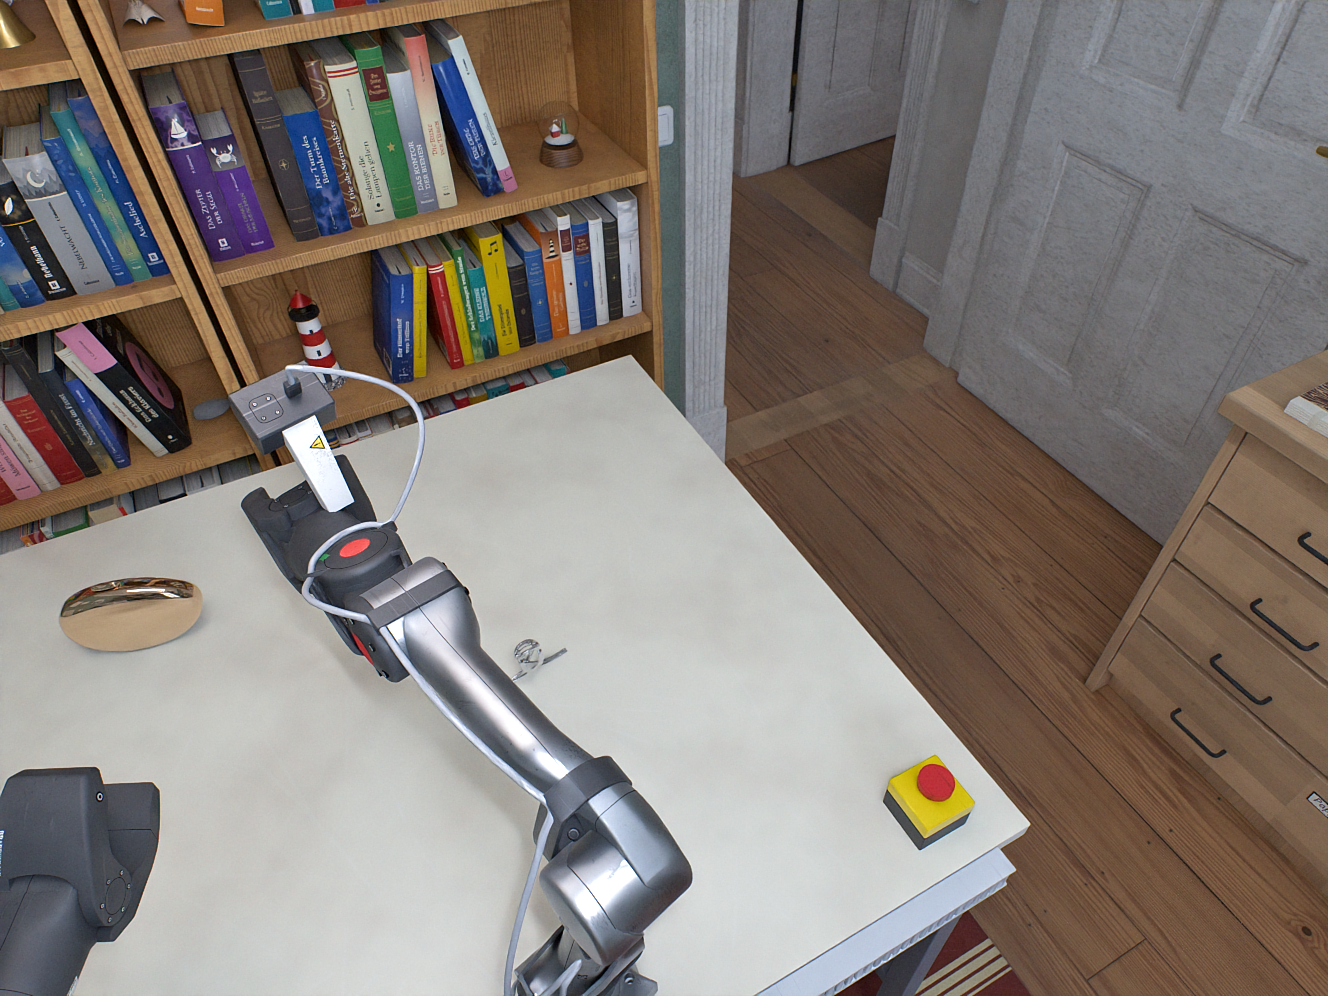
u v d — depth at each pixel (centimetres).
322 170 131.6
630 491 141.0
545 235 156.0
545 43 161.4
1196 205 199.0
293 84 146.3
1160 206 206.8
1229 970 165.6
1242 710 171.7
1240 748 175.2
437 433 151.5
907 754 107.9
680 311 221.0
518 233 162.0
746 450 270.4
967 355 283.7
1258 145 182.9
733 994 89.3
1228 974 165.1
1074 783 192.4
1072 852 181.7
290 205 132.7
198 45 111.8
